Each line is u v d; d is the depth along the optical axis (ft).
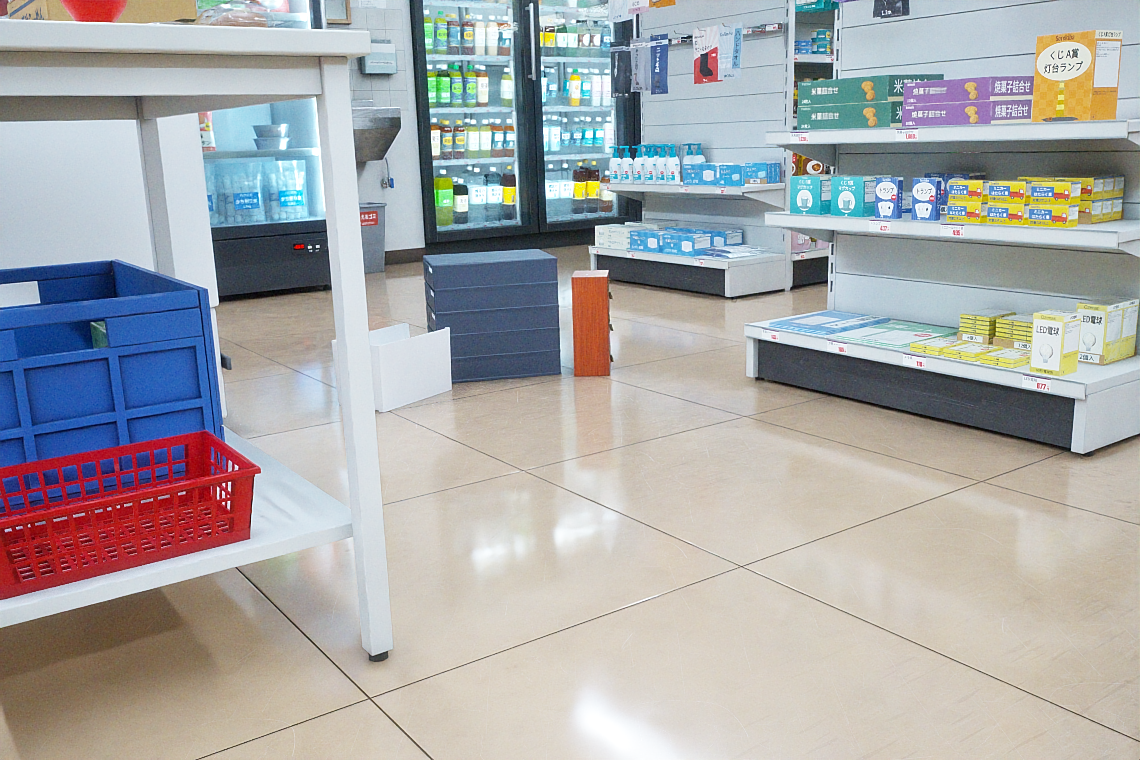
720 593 4.773
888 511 5.722
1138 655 4.098
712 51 13.094
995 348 7.173
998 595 4.659
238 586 5.023
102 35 3.203
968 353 7.059
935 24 7.953
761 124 13.534
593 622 4.529
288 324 12.401
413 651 4.324
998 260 7.832
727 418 7.691
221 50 3.414
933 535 5.366
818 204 8.239
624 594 4.795
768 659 4.162
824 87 8.013
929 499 5.885
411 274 16.737
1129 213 6.986
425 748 3.629
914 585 4.789
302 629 4.554
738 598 4.715
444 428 7.674
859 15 8.507
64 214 6.633
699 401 8.206
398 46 17.581
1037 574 4.862
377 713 3.862
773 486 6.186
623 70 14.588
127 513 4.296
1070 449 6.698
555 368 9.279
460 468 6.723
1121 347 6.940
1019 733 3.601
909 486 6.109
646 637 4.378
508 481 6.436
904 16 8.164
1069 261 7.380
